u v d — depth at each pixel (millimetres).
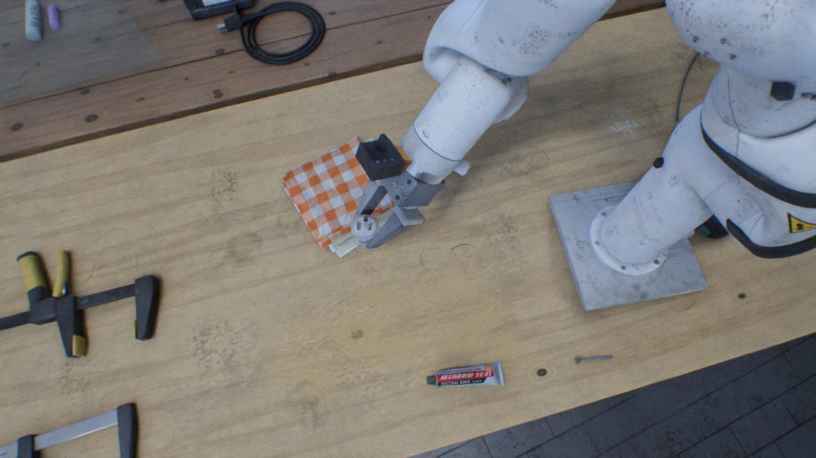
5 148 905
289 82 942
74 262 777
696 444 1362
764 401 1400
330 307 736
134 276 764
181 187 825
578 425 1394
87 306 731
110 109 932
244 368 704
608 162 818
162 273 765
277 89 945
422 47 966
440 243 770
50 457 663
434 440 659
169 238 788
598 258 730
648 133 838
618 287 716
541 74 895
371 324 724
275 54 963
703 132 418
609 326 711
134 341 724
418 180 561
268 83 943
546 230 774
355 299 739
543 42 366
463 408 674
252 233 787
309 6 1011
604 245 727
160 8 1034
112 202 818
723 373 1435
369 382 691
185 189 823
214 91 940
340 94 890
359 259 764
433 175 560
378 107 876
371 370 698
